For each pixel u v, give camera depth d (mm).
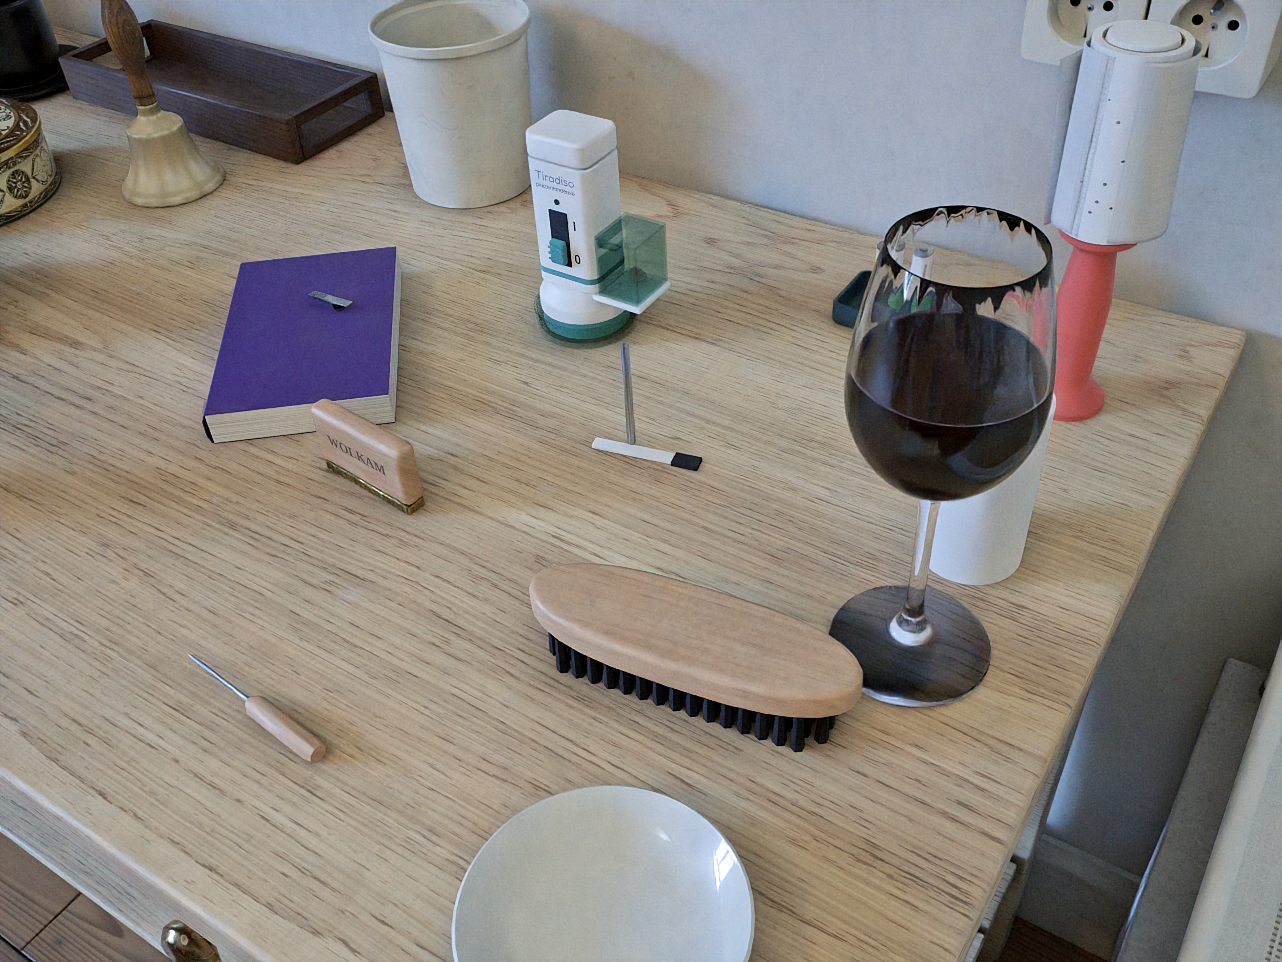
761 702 518
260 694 575
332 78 1070
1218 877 648
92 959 1289
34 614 623
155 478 702
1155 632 969
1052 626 584
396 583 627
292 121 984
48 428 744
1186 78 570
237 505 680
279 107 1083
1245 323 779
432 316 820
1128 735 1052
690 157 948
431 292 843
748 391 739
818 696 511
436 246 892
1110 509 645
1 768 550
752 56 864
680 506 662
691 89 910
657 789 524
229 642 602
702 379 751
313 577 634
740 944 449
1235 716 878
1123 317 781
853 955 463
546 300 778
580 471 689
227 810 526
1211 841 802
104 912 1330
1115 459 675
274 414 716
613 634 540
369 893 493
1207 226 756
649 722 552
